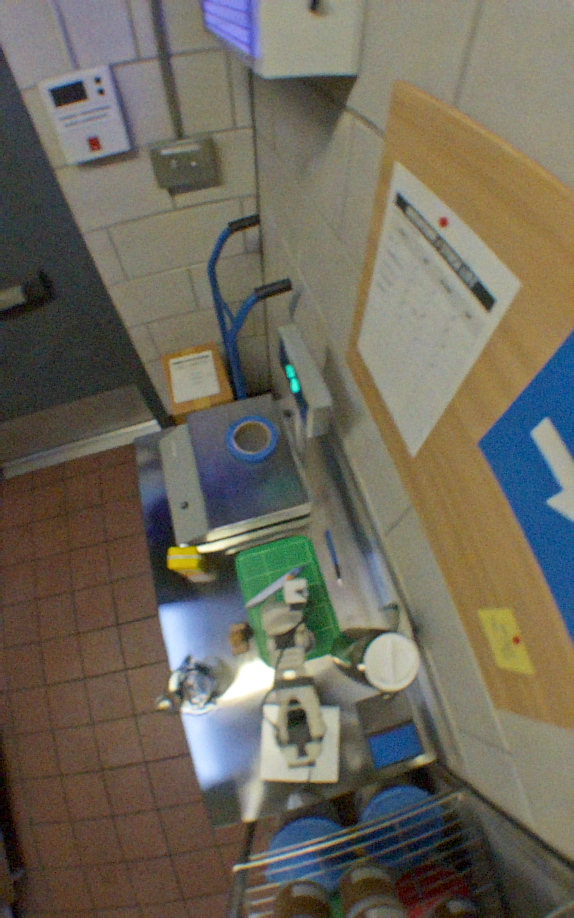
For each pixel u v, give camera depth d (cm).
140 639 151.9
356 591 80.2
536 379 25.7
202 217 101.7
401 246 38.0
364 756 65.2
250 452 83.5
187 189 92.7
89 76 58.5
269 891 106.6
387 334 48.1
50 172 75.3
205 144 80.0
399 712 68.6
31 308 115.5
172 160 80.4
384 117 33.7
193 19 56.7
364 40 30.6
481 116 22.5
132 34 56.1
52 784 122.5
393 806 68.4
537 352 24.9
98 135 70.2
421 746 65.0
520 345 26.4
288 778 62.7
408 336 42.9
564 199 18.2
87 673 144.6
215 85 70.6
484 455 34.8
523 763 38.8
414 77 26.9
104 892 103.3
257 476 81.0
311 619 77.4
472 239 27.4
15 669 143.3
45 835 112.2
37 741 130.1
